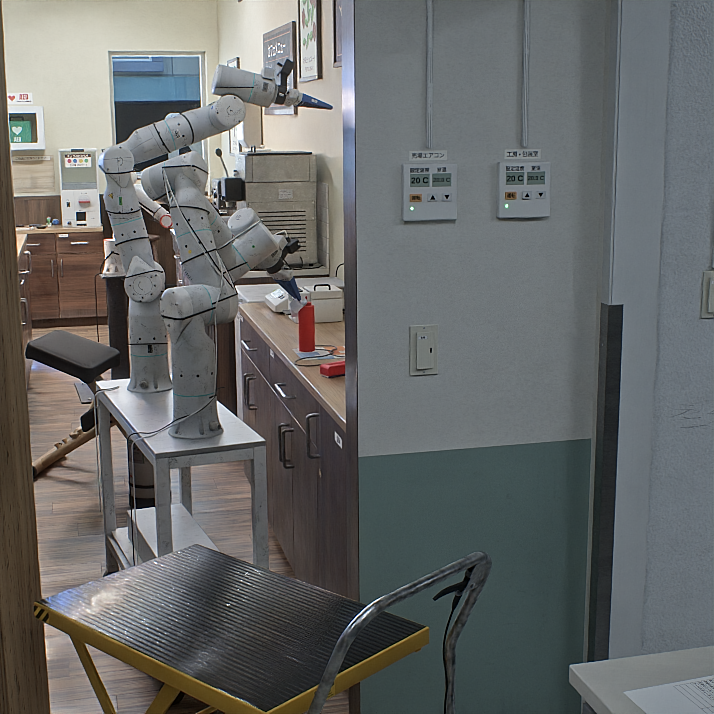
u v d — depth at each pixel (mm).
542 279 2731
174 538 3662
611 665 1750
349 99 2584
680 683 1689
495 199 2663
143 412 3515
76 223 9130
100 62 9270
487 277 2697
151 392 3764
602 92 2674
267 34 6961
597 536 2824
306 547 3722
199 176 3261
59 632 3721
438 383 2720
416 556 2796
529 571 2879
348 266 2688
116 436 6033
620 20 2565
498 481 2809
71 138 9334
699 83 2727
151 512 3907
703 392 2897
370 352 2665
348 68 2577
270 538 4549
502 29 2587
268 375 4289
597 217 2733
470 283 2690
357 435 2698
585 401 2822
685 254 2808
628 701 1641
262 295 5193
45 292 9109
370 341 2659
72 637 2413
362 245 2609
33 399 6849
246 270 3577
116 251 6816
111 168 3558
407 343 2682
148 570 2583
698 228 2803
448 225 2649
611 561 2835
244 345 4602
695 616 3027
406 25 2533
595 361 2801
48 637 3685
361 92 2539
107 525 4009
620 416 2761
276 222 5701
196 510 4881
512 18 2587
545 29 2611
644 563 2860
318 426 3413
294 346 4026
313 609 2371
